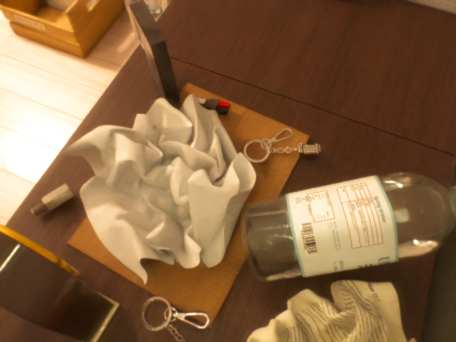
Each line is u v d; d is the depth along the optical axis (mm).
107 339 374
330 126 487
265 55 542
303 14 579
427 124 489
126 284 397
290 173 456
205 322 378
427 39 557
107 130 396
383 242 334
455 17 577
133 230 384
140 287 396
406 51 546
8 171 1461
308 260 347
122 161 379
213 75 525
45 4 1853
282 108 500
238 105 498
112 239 400
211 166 421
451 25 570
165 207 415
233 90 513
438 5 586
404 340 373
